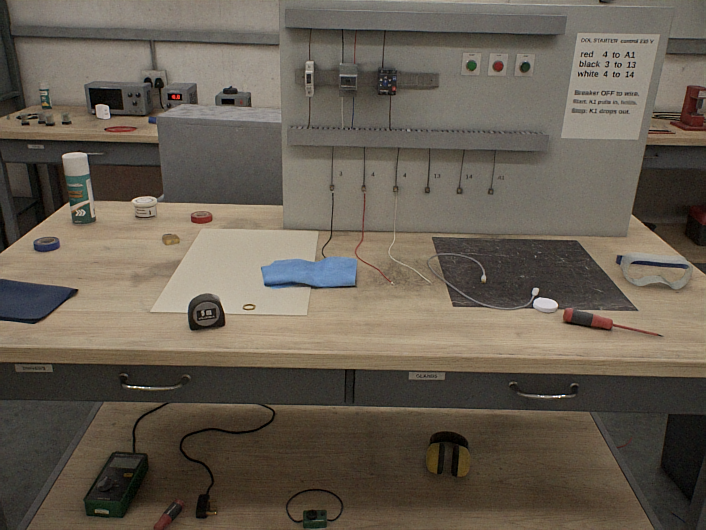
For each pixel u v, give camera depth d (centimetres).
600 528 169.7
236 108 246.4
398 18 161.0
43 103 357.7
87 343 126.4
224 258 166.0
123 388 135.2
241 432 200.7
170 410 211.0
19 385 134.9
